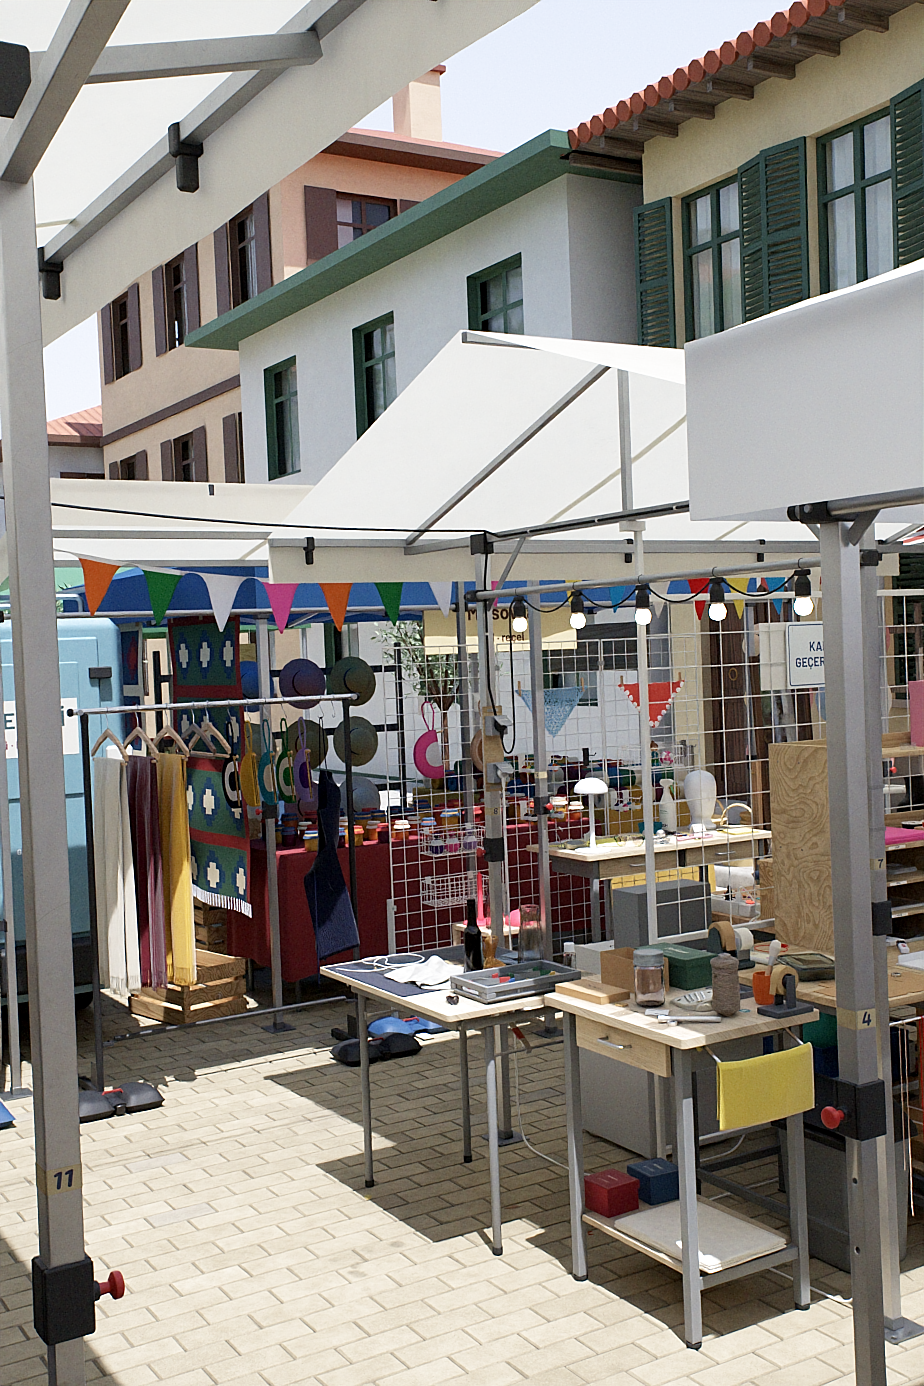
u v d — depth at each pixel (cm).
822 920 436.2
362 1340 364.8
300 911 690.3
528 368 434.1
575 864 673.0
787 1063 355.8
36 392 158.7
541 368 435.8
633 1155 486.8
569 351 376.9
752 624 813.4
